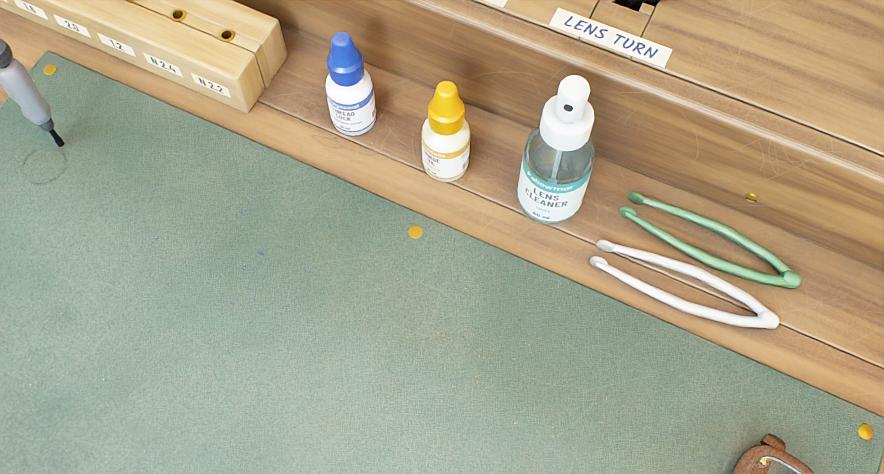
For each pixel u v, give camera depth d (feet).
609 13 1.419
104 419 1.341
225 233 1.486
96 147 1.567
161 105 1.608
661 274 1.463
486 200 1.530
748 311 1.431
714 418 1.334
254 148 1.564
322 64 1.669
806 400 1.345
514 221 1.510
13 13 1.734
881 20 1.410
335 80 1.467
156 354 1.388
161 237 1.483
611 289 1.450
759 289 1.448
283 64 1.669
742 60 1.373
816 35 1.395
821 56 1.376
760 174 1.395
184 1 1.598
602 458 1.307
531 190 1.420
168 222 1.496
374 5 1.498
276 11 1.661
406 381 1.364
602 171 1.555
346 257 1.463
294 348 1.390
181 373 1.373
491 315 1.413
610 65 1.371
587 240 1.493
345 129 1.573
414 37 1.521
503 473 1.298
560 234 1.498
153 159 1.555
